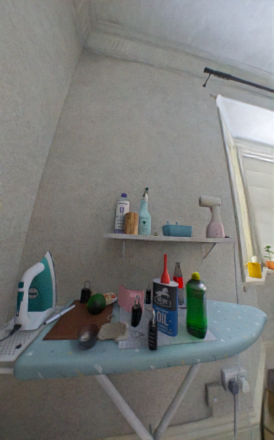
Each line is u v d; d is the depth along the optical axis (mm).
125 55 1105
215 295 737
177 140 975
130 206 786
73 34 902
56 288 522
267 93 1341
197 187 898
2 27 428
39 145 695
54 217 700
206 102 1152
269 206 1516
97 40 1047
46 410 501
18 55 503
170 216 812
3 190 508
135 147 896
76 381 542
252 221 1370
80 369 279
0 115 463
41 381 522
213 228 681
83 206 740
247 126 1466
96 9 906
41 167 732
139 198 808
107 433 513
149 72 1129
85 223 720
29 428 478
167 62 1161
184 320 467
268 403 738
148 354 316
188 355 322
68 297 619
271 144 1701
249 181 1562
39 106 659
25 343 344
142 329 410
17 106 530
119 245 721
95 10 908
